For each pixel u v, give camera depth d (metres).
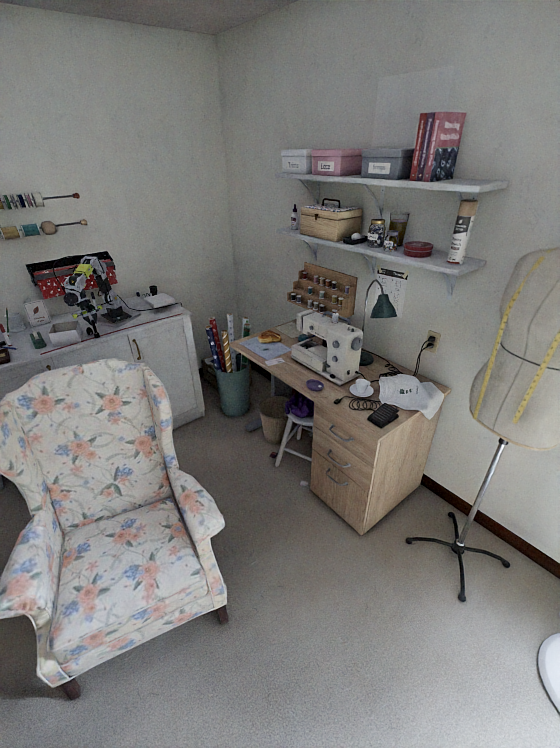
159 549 1.488
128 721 1.381
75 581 1.392
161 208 2.595
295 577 1.825
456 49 1.378
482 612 1.672
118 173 2.342
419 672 1.489
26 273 2.256
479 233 1.539
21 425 1.443
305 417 2.183
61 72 1.981
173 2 1.799
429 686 1.450
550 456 1.631
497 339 1.245
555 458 1.617
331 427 1.810
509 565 1.838
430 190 1.635
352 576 1.823
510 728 1.342
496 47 1.286
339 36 1.715
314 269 2.380
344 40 1.703
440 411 1.940
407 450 1.872
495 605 1.696
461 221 1.420
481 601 1.712
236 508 2.178
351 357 1.860
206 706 1.413
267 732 1.347
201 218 2.809
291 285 2.638
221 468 2.449
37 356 1.958
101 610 1.309
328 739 1.328
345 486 1.931
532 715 1.371
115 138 2.255
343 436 1.791
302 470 2.419
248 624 1.651
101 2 1.776
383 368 2.062
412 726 1.352
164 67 2.262
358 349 1.823
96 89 2.102
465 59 1.367
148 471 1.676
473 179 1.475
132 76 2.181
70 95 2.042
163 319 2.339
